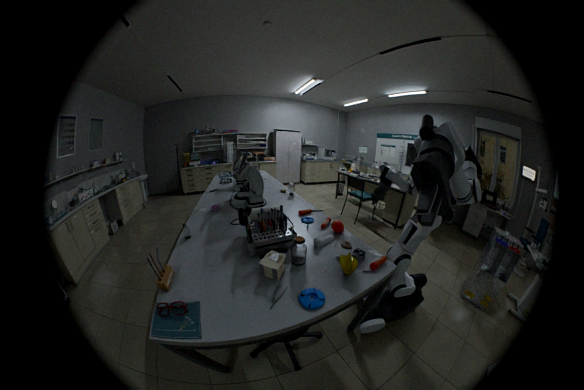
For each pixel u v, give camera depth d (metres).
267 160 4.549
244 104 3.935
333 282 0.496
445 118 2.172
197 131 3.466
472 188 0.240
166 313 0.241
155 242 1.464
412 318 0.752
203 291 0.386
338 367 0.505
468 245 1.482
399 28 0.663
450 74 0.971
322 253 0.666
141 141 2.586
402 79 1.941
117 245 1.027
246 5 0.545
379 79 2.278
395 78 2.010
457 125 1.915
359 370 0.453
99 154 0.885
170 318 0.232
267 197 1.407
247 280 0.480
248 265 0.559
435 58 0.856
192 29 0.641
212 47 1.222
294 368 0.509
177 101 2.875
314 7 0.669
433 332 0.526
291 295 0.436
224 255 0.595
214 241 0.683
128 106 1.480
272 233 0.674
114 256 0.822
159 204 2.779
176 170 3.622
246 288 0.444
